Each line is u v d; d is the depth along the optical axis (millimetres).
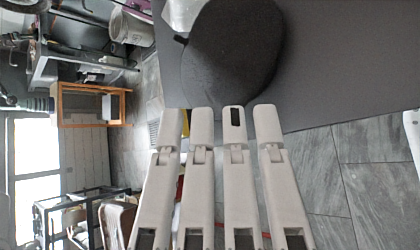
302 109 340
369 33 279
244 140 115
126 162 2582
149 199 95
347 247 951
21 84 2440
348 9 296
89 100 2935
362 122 912
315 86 326
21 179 2240
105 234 1727
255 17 319
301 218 84
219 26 326
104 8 1973
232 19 325
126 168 2582
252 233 85
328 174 1006
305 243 80
